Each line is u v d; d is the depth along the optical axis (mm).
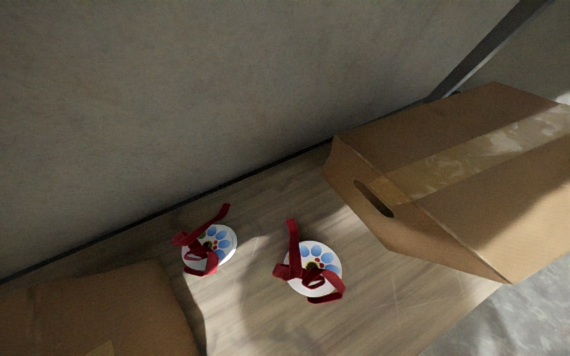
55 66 137
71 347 159
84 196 275
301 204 364
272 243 322
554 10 398
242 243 326
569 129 197
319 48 237
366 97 424
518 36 459
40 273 324
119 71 159
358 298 263
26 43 121
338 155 254
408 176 177
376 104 488
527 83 499
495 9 352
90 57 142
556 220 142
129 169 269
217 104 240
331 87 325
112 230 414
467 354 367
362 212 295
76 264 328
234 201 381
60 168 215
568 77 440
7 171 189
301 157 441
